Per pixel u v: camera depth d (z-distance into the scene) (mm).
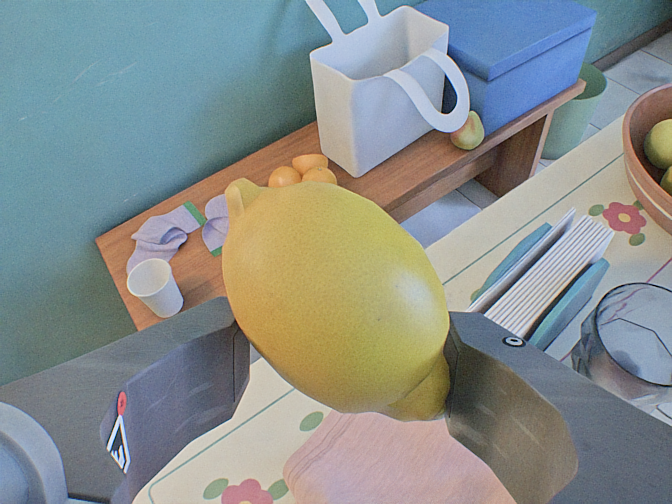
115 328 1240
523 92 1048
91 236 1021
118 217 1033
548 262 387
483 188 1586
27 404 75
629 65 1936
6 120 770
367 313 98
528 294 372
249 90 1026
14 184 847
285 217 104
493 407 102
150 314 875
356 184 1022
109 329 1229
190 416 107
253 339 111
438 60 874
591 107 1441
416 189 1013
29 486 52
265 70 1017
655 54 1972
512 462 95
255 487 386
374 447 393
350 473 378
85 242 1021
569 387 89
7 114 765
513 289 375
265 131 1124
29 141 816
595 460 68
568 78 1130
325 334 99
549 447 83
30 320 1059
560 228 413
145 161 986
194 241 972
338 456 390
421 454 383
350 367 100
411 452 387
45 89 779
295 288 100
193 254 951
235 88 1003
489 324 120
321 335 99
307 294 99
